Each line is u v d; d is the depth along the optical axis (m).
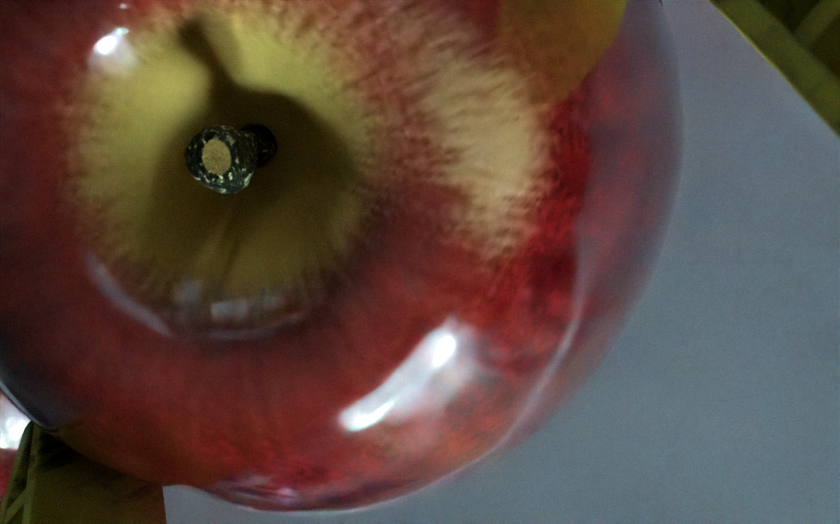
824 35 0.077
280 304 0.117
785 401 0.226
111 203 0.118
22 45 0.112
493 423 0.123
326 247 0.116
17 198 0.115
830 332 0.224
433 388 0.116
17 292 0.116
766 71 0.232
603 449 0.239
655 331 0.237
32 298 0.116
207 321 0.117
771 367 0.227
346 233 0.115
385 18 0.107
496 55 0.108
